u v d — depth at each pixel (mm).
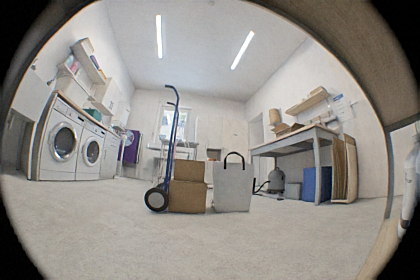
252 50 2335
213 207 1178
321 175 1078
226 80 3504
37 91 338
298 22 70
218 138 3659
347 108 1098
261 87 3553
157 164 3510
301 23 74
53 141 640
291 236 480
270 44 2066
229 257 372
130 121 3633
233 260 349
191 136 3956
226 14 1543
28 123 417
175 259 335
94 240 277
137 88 3877
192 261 337
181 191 978
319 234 408
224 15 1569
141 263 264
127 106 3053
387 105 102
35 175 395
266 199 1618
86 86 1523
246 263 323
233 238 545
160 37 2022
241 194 1106
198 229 651
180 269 280
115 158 2214
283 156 2490
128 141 2754
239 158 3916
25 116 264
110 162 2009
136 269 225
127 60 2568
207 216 913
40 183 415
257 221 787
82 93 1042
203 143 3537
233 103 4547
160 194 893
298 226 586
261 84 3479
